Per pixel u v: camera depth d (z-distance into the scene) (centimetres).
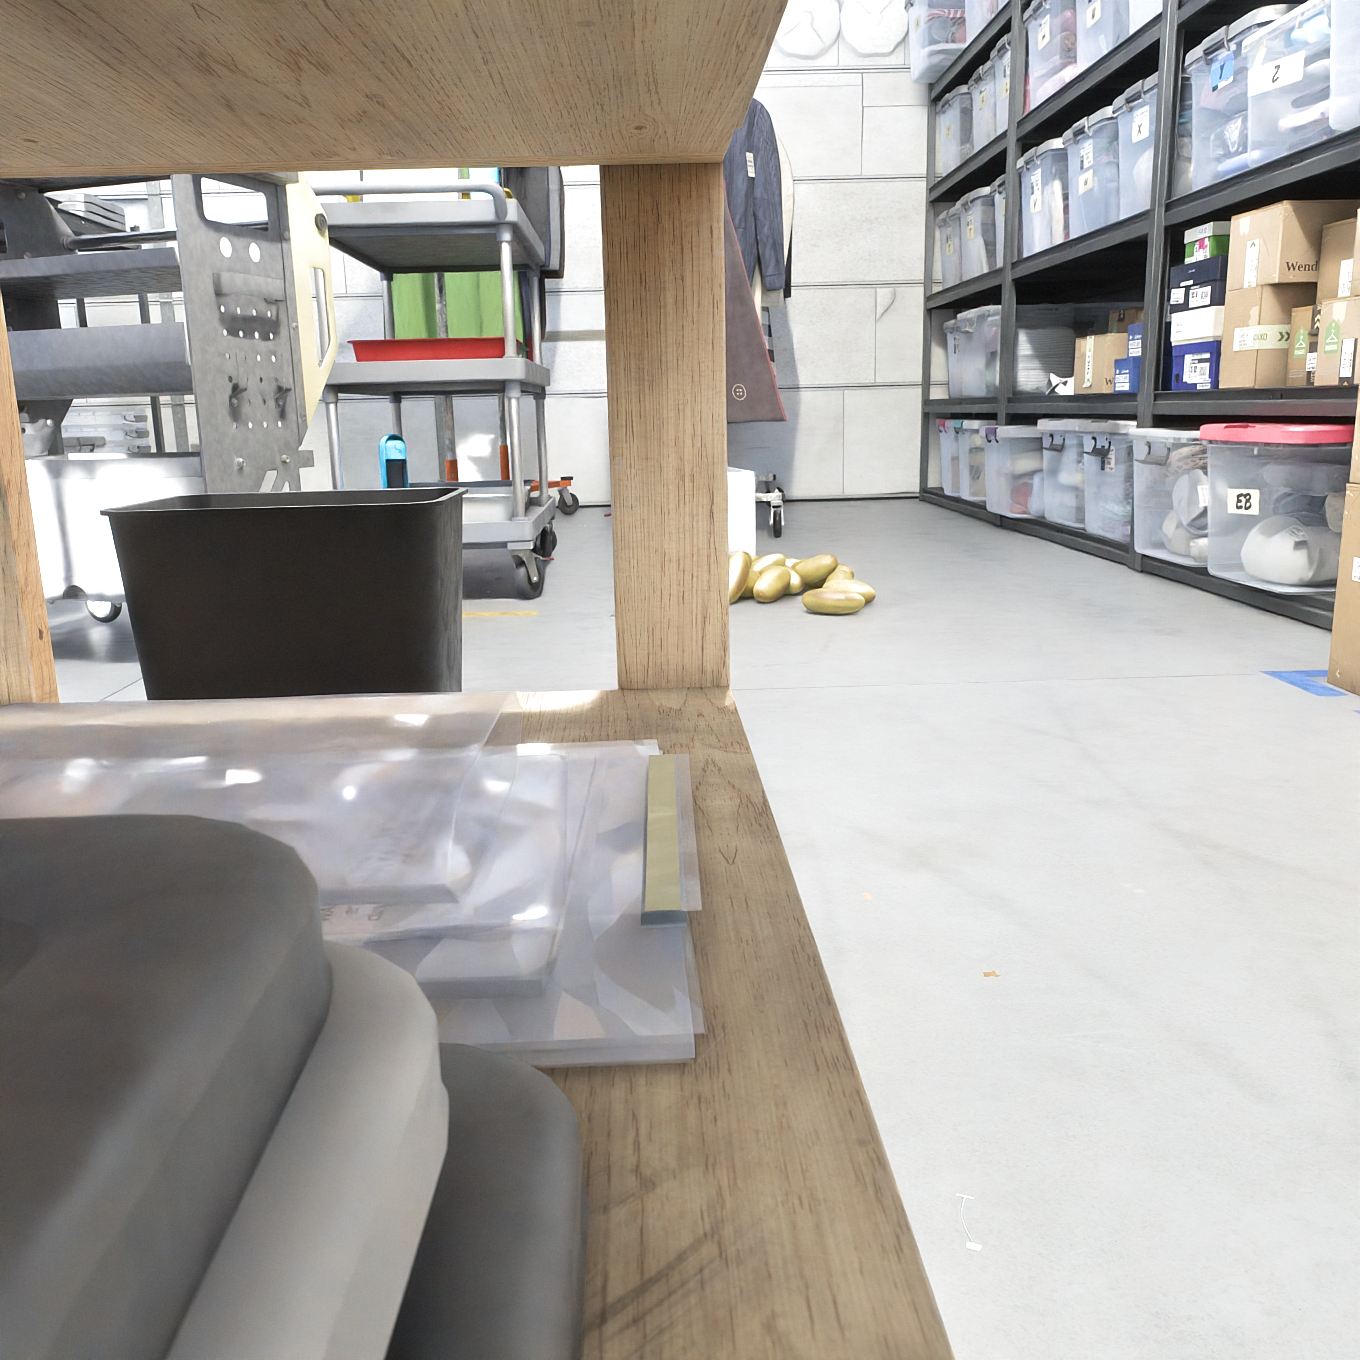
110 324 533.4
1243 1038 84.0
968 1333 58.1
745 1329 27.7
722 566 89.6
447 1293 24.7
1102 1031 85.4
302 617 102.7
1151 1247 63.6
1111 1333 57.9
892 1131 74.3
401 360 285.5
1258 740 156.1
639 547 89.1
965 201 461.8
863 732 164.7
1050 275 411.8
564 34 53.9
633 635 90.6
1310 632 225.3
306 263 235.2
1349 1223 65.1
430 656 105.2
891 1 510.1
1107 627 235.3
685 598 90.1
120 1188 14.3
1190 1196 67.6
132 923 20.4
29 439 251.2
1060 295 521.5
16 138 70.8
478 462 550.8
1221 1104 76.3
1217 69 266.1
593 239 530.5
